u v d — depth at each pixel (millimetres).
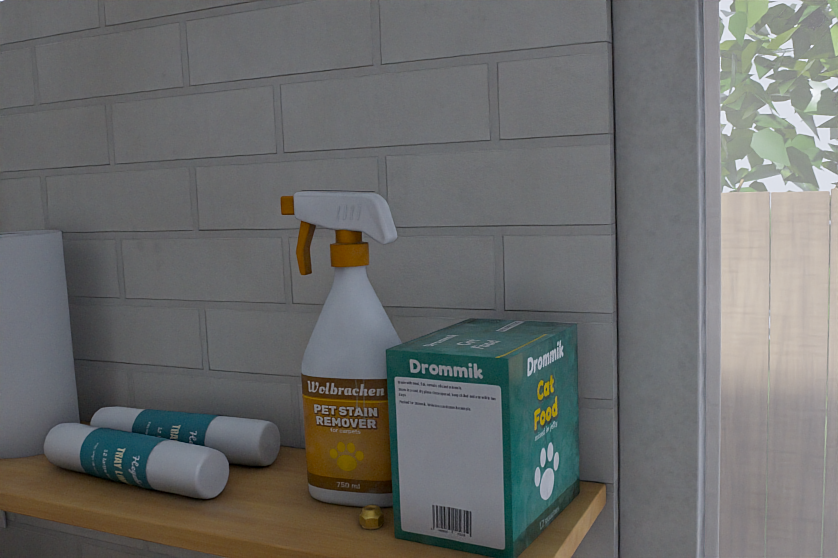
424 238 786
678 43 684
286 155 839
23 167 1001
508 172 743
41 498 752
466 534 611
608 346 724
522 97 729
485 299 767
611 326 720
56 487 779
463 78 750
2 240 847
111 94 928
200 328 913
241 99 854
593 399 735
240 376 898
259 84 842
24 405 868
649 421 732
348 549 626
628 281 726
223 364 906
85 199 963
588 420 739
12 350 859
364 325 691
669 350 718
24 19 972
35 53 970
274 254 860
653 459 735
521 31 722
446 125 762
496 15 730
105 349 979
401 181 788
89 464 785
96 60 931
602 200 710
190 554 962
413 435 624
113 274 959
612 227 716
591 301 725
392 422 630
